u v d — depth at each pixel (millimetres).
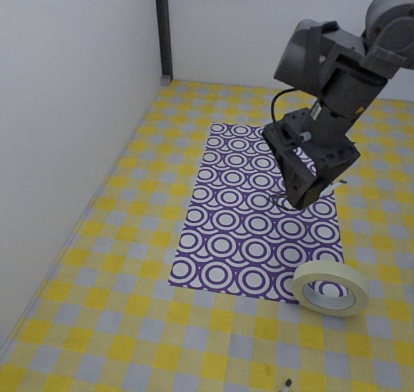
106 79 768
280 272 637
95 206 759
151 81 1068
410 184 818
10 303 544
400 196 788
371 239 698
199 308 588
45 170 589
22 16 487
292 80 398
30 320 570
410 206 766
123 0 800
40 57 537
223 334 556
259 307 590
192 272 636
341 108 404
